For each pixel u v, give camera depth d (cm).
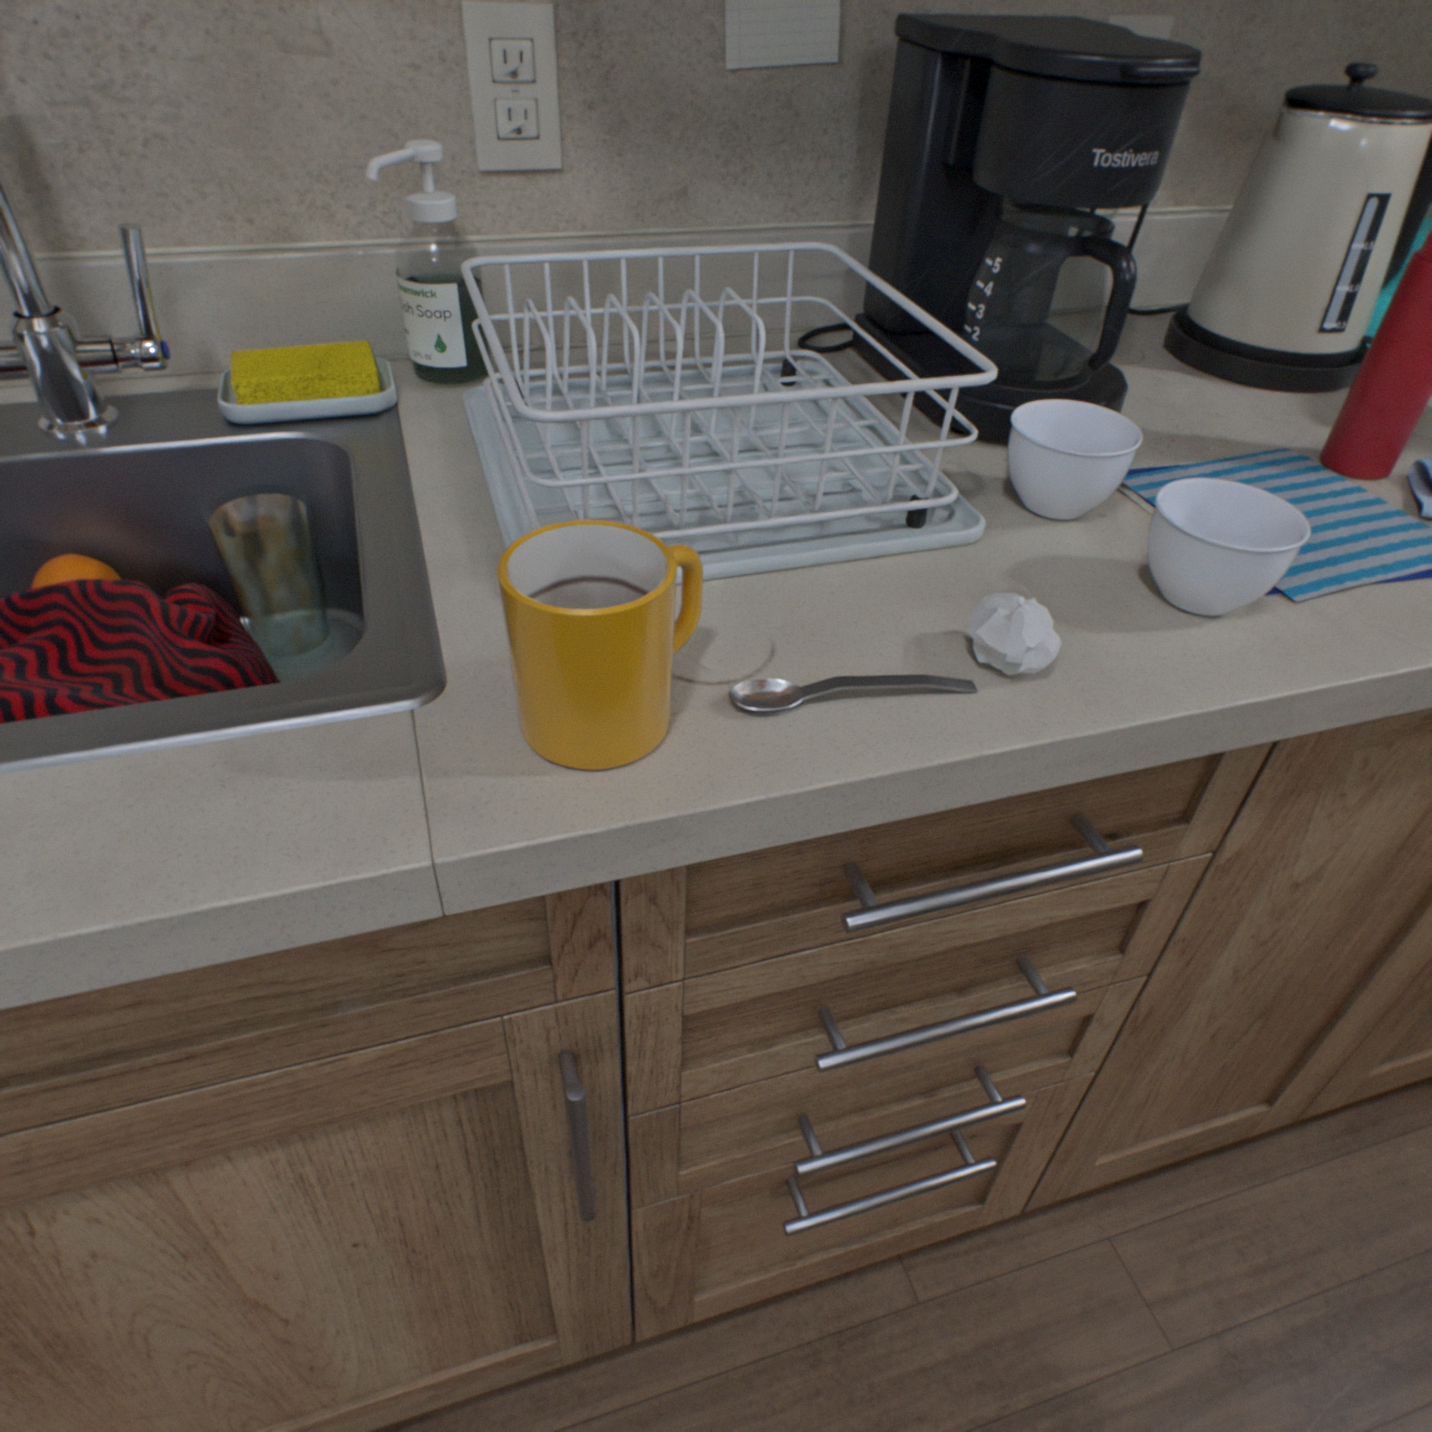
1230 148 101.8
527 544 47.6
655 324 93.4
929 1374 109.6
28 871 43.3
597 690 45.8
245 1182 64.0
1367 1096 125.7
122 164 75.2
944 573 65.1
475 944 56.1
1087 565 66.6
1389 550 69.0
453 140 80.8
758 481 72.8
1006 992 77.8
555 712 47.0
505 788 48.4
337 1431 92.6
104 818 45.8
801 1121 80.1
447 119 79.7
